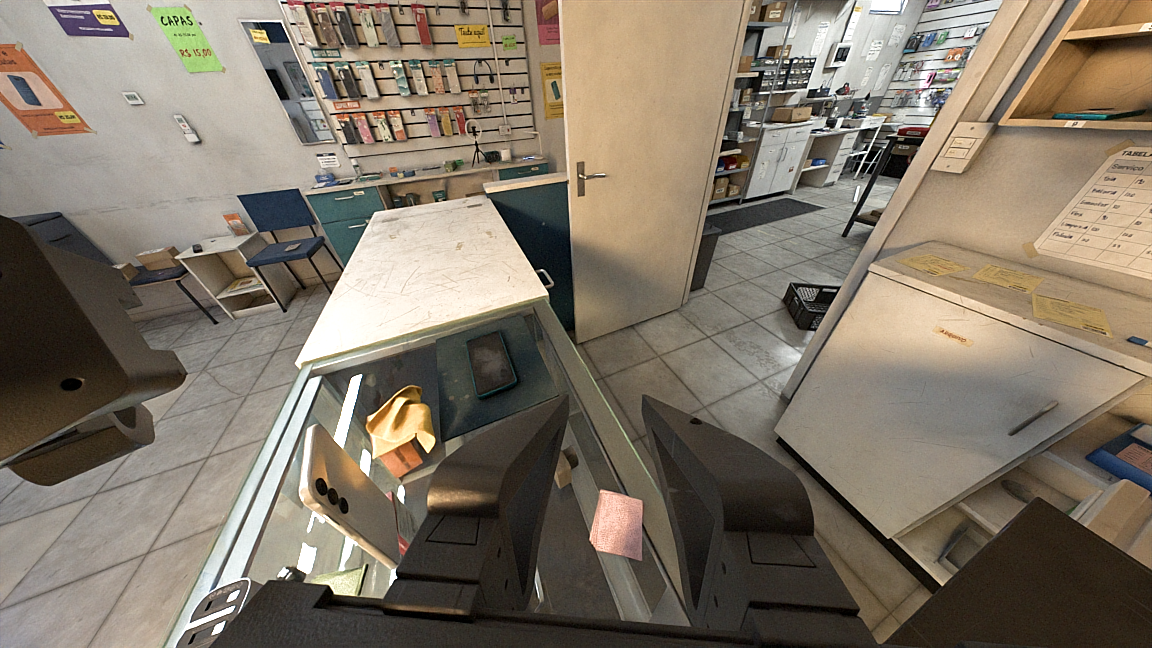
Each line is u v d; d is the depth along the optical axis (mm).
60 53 1825
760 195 4325
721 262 2942
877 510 1048
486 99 2767
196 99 2120
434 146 2802
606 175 1515
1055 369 641
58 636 1022
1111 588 242
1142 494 298
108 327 70
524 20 2605
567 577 670
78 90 1915
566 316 2118
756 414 1570
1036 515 283
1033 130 774
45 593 1119
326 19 2134
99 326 68
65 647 1000
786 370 1799
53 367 63
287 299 2751
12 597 1114
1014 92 786
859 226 3475
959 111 868
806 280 2596
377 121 2483
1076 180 737
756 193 4271
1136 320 633
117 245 2335
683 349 1989
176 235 2437
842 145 4404
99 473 1494
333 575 311
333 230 2505
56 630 1035
